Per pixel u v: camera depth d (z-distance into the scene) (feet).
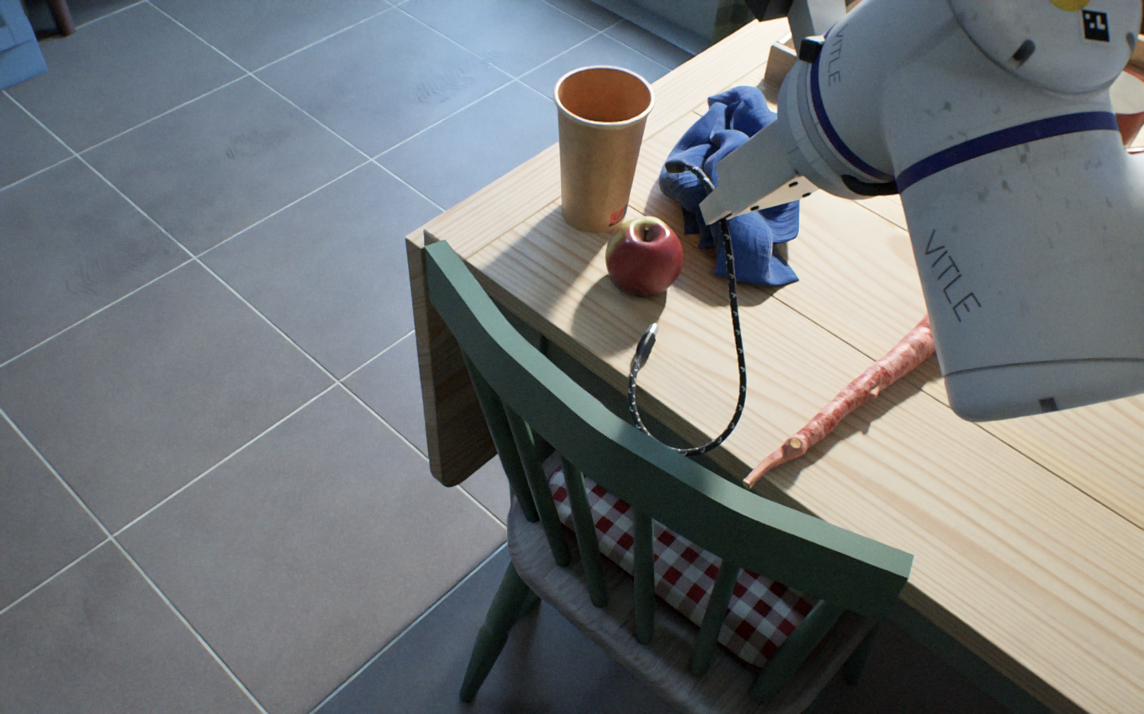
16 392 5.709
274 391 5.795
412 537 5.215
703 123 3.321
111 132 7.259
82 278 6.309
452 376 3.799
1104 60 1.426
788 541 2.069
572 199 3.061
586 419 2.211
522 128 7.504
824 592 2.148
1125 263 1.419
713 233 3.015
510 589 3.906
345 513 5.290
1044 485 2.592
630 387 2.717
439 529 5.253
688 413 2.694
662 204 3.243
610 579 3.461
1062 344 1.410
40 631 4.796
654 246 2.830
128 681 4.658
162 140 7.226
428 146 7.316
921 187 1.538
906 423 2.704
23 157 7.037
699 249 3.115
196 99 7.559
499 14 8.512
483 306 2.419
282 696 4.644
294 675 4.711
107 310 6.143
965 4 1.396
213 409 5.692
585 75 2.962
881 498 2.544
